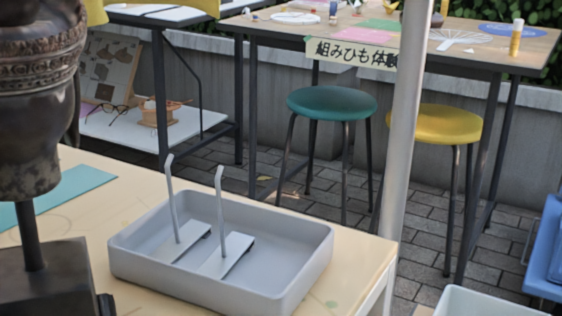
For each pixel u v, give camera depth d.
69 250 0.362
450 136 1.629
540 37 1.660
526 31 1.729
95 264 0.465
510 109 1.873
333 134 2.486
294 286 0.403
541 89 2.033
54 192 0.569
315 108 1.800
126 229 0.459
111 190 0.582
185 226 0.499
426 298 1.679
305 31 1.626
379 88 2.307
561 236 1.451
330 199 2.218
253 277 0.451
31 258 0.336
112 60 2.457
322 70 2.383
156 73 1.879
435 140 1.633
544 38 1.649
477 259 1.874
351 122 2.654
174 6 1.881
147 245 0.485
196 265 0.463
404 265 1.828
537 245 1.678
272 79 2.530
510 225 2.081
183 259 0.470
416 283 1.744
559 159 2.074
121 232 0.455
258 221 0.504
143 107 2.232
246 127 2.688
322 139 2.516
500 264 1.852
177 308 0.419
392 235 0.542
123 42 2.445
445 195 2.280
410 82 0.481
